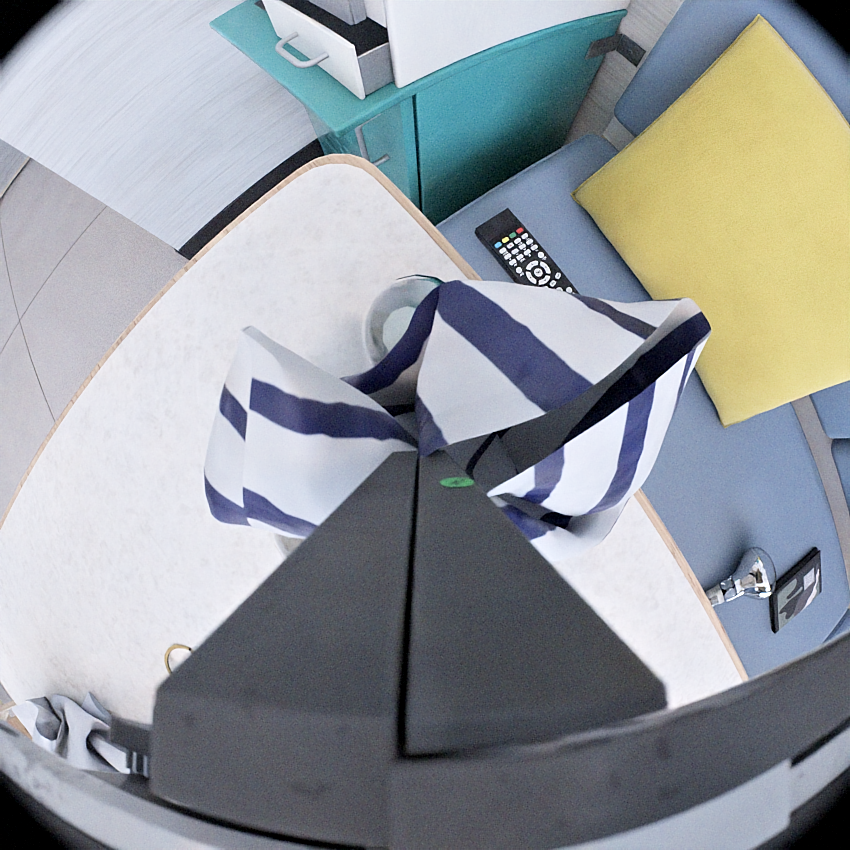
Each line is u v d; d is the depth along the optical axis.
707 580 0.486
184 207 0.748
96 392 0.210
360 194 0.206
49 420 0.967
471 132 0.485
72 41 0.224
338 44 0.255
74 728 0.177
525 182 0.482
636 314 0.135
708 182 0.293
